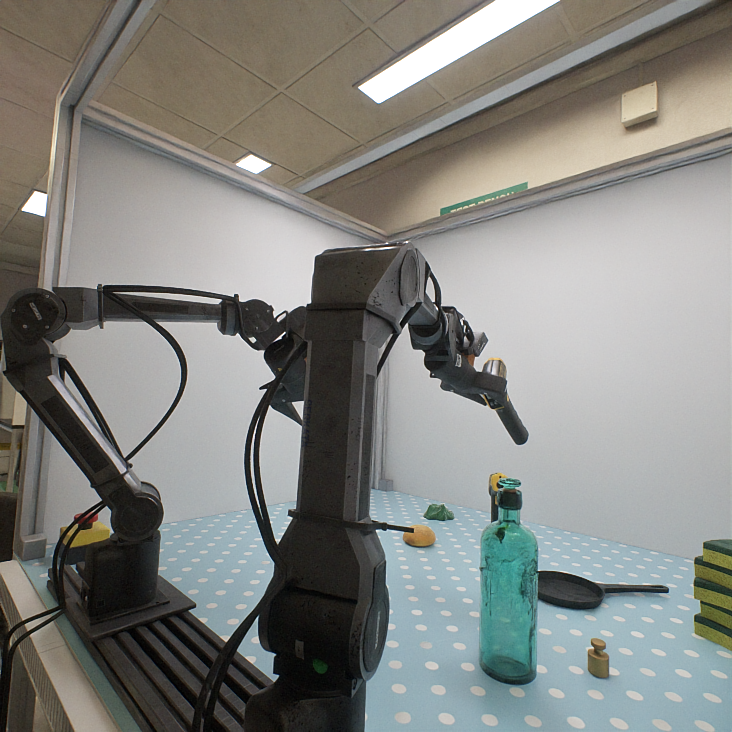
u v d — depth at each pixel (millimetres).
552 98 2045
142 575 582
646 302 1066
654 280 1058
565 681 522
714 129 1630
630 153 1818
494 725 446
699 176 1013
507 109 2182
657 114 1748
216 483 1169
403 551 943
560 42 1853
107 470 571
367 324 338
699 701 495
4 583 730
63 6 1765
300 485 334
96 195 981
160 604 590
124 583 571
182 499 1103
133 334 1029
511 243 1324
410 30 1814
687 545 973
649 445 1038
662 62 1765
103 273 987
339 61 1997
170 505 1081
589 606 708
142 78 2157
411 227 1550
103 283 987
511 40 1844
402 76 2058
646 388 1051
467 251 1429
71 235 945
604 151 1888
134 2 666
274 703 292
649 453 1037
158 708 409
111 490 562
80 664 521
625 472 1068
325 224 1467
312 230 1426
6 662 523
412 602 708
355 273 362
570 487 1152
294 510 339
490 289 1360
